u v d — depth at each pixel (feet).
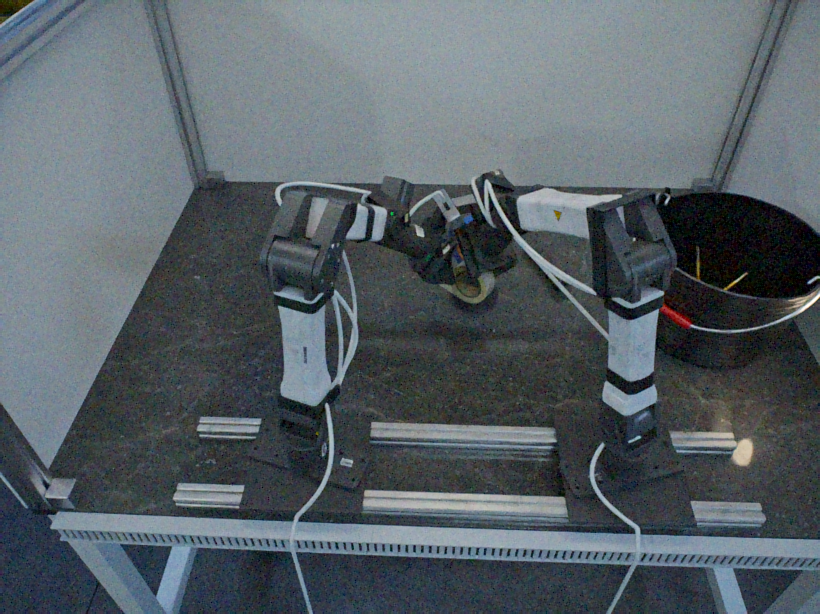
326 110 5.321
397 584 5.832
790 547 3.240
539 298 4.630
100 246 4.151
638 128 5.294
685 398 3.943
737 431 3.757
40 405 3.540
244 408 3.933
